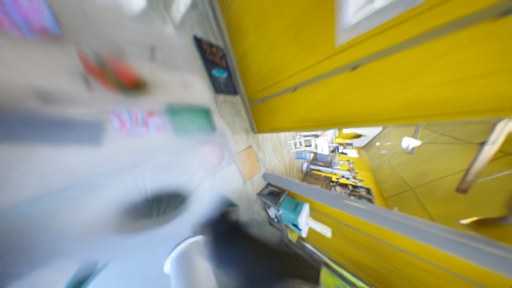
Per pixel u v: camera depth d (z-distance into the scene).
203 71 1.082
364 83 0.683
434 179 2.096
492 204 1.355
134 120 0.260
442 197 1.811
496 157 1.591
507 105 0.450
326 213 1.466
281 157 2.486
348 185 3.213
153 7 0.793
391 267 1.186
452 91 0.512
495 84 0.446
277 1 0.779
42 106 0.185
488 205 1.375
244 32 1.049
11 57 0.167
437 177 2.074
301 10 0.718
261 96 1.265
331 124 0.918
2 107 0.163
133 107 0.265
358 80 0.694
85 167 0.217
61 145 0.198
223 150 0.436
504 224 0.609
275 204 1.518
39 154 0.184
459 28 0.440
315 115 0.968
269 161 2.086
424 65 0.527
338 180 3.297
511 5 0.373
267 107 1.281
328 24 0.669
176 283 0.264
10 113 0.162
